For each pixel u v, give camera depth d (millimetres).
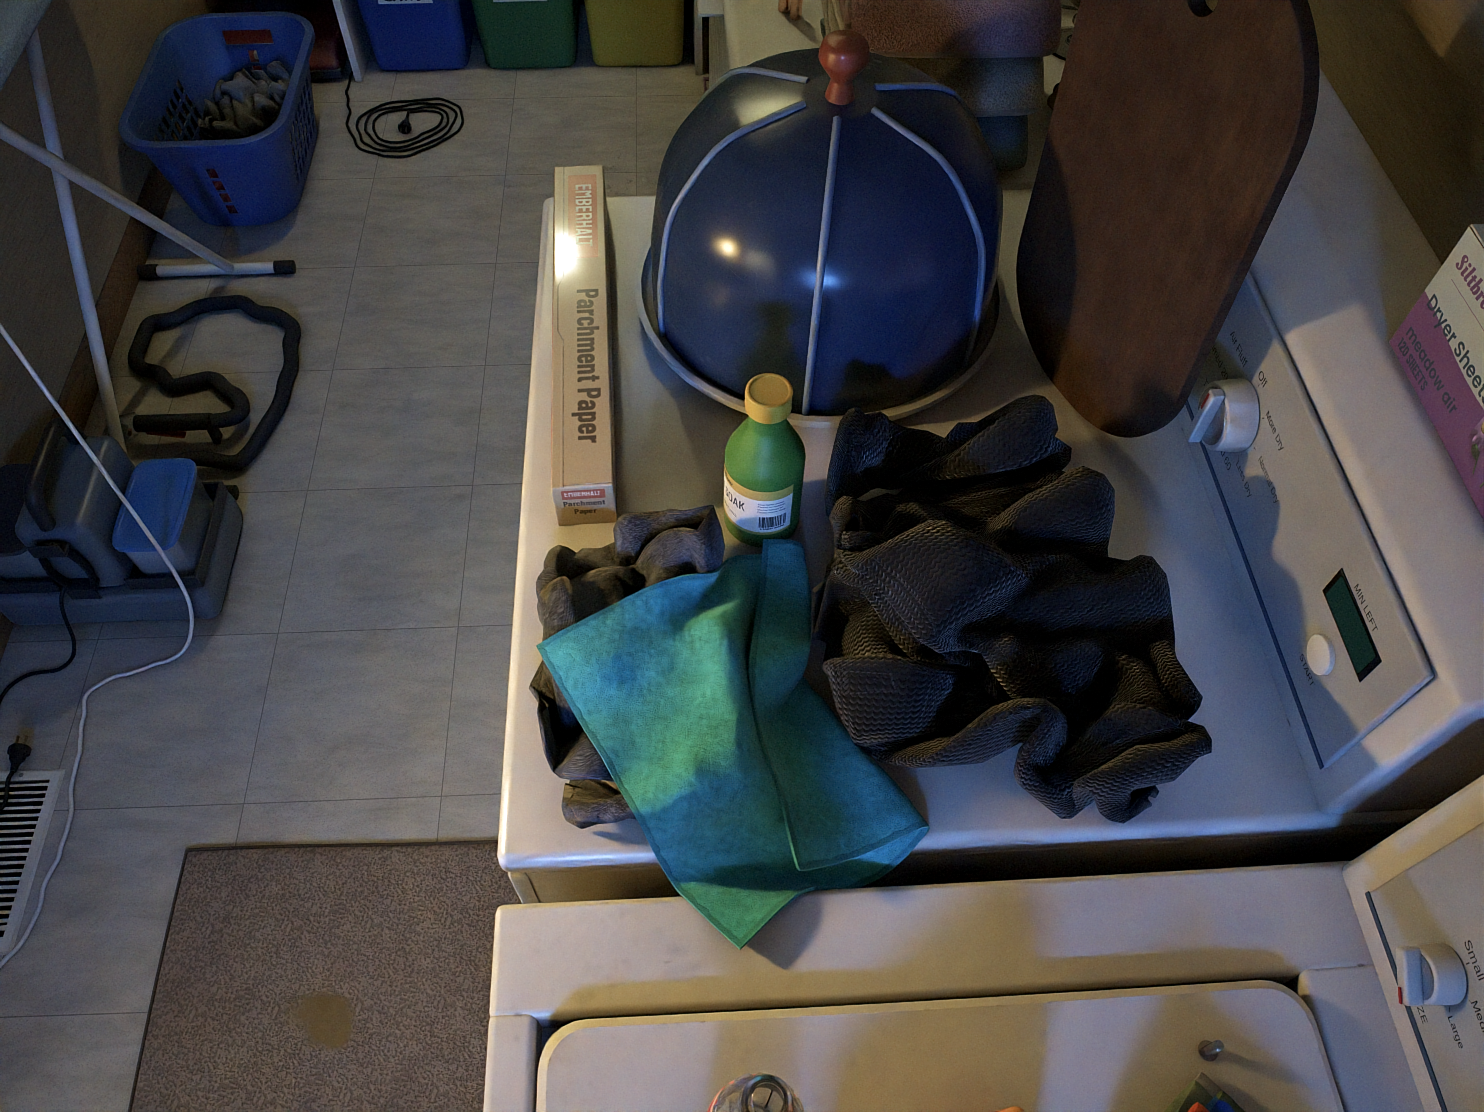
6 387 1871
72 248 1823
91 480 1702
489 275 2358
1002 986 682
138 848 1643
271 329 2257
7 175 1887
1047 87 1334
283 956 1551
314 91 2724
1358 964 693
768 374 762
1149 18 715
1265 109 654
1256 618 829
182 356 2210
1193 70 696
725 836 721
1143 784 687
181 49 2465
